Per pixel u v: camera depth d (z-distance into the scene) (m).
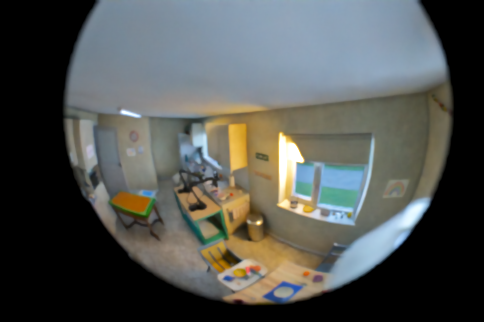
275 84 0.473
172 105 0.885
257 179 1.724
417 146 0.328
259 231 1.289
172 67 0.254
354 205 0.820
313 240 0.877
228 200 1.545
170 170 3.319
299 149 1.374
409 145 0.414
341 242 0.590
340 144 1.034
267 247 1.089
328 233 0.783
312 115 1.198
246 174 1.905
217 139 1.992
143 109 1.027
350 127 0.905
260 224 1.317
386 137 0.629
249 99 0.793
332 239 0.703
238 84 0.458
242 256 0.870
